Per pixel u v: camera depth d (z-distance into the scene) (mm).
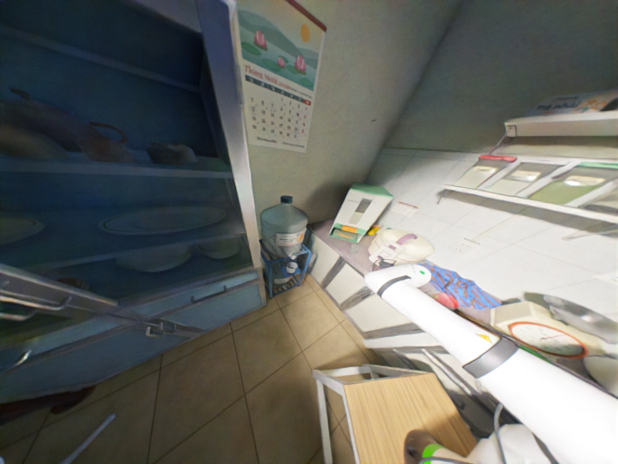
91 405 664
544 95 499
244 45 394
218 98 193
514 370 199
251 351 920
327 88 566
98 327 408
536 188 560
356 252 920
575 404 163
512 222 631
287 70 471
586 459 146
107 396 692
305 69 491
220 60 171
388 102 744
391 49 574
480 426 550
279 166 711
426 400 474
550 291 606
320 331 1081
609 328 452
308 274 1582
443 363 592
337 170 929
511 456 296
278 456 617
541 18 467
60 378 502
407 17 524
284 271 953
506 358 210
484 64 575
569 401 165
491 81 574
